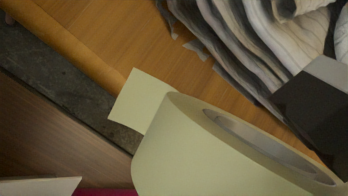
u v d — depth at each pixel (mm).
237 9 204
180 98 65
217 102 263
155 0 223
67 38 184
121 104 83
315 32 237
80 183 218
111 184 233
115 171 235
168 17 230
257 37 226
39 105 200
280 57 222
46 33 179
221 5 189
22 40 822
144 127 85
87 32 191
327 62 51
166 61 229
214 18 212
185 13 226
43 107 202
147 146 55
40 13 174
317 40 238
